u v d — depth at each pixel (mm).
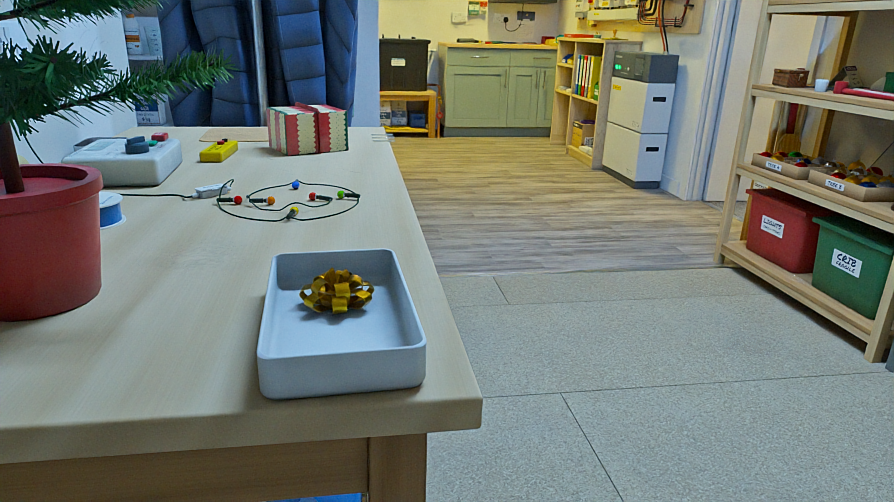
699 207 3697
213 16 1491
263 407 406
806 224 2347
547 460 1494
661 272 2681
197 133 1380
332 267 544
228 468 459
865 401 1770
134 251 671
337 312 519
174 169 1023
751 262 2560
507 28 6030
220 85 1541
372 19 3538
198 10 1481
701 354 2005
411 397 421
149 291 574
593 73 4596
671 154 3999
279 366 400
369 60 3613
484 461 1484
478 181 4182
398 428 421
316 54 1549
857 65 2521
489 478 1429
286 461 464
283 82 1597
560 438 1575
